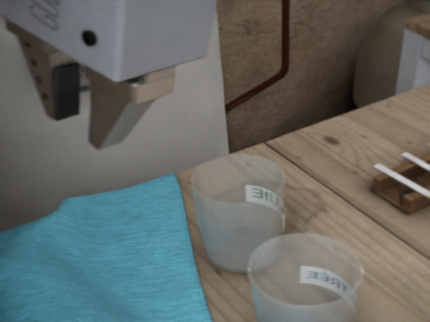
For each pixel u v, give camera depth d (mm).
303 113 1722
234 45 1459
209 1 217
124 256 482
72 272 442
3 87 602
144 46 207
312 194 537
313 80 1659
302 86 1653
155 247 488
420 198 499
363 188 540
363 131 616
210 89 815
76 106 284
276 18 1471
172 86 237
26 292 402
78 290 413
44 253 448
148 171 760
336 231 495
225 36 1429
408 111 643
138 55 208
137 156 735
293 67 1597
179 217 517
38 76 272
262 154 592
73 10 207
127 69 209
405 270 456
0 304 400
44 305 393
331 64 1664
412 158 539
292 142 607
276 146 603
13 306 396
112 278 460
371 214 512
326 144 600
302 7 1494
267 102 1628
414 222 499
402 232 490
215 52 817
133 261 477
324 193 537
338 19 1583
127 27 197
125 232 505
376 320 419
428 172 547
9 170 672
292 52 1568
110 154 708
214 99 841
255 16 1434
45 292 401
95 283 444
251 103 1607
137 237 499
